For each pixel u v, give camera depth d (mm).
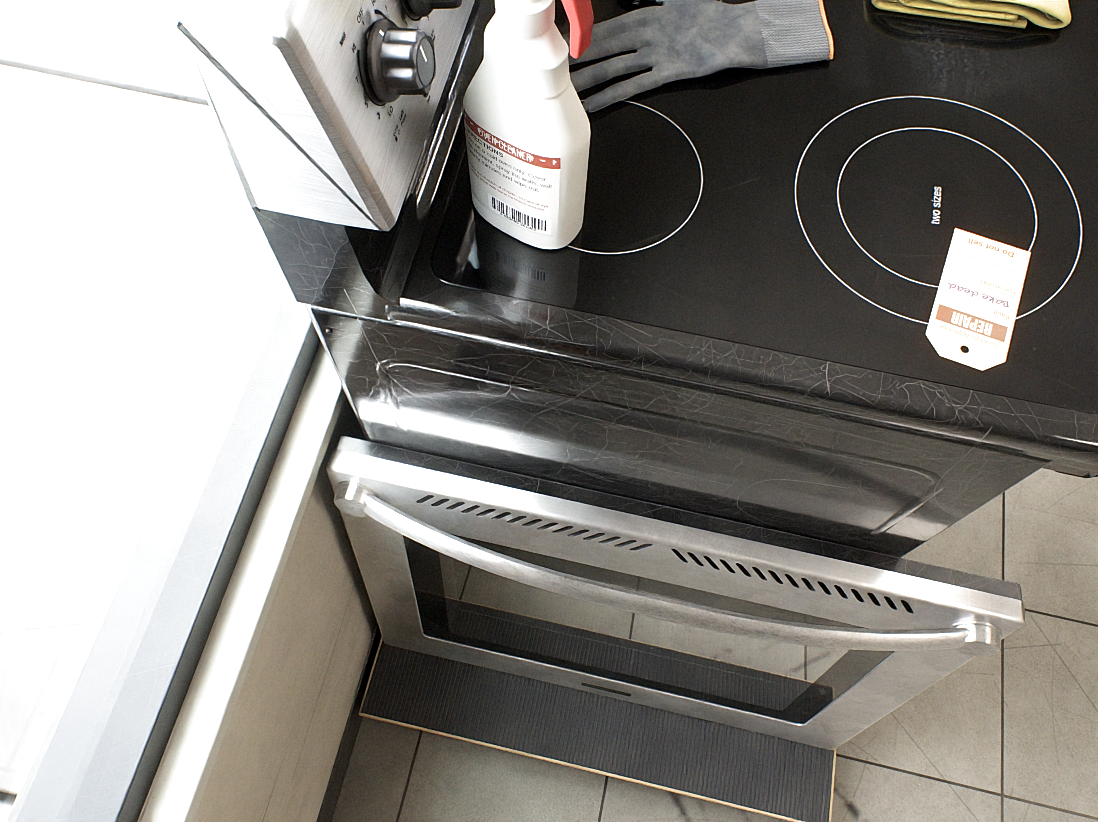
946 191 722
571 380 715
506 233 698
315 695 1206
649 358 656
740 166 729
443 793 1476
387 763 1494
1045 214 714
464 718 1412
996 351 661
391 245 675
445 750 1503
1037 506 1701
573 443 839
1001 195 721
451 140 732
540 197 629
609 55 771
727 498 880
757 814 1471
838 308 675
